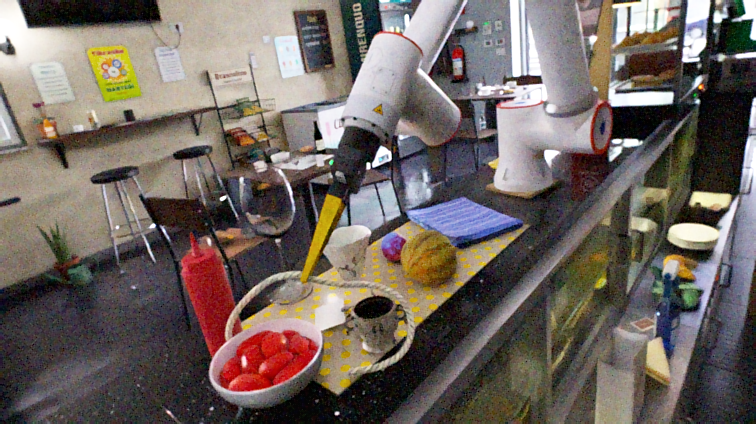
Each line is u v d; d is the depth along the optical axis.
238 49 4.360
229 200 4.097
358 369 0.563
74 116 3.417
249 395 0.484
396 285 0.766
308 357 0.532
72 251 3.525
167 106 3.926
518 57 5.523
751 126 2.042
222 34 4.218
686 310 1.317
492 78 5.691
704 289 1.400
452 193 1.192
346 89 5.507
